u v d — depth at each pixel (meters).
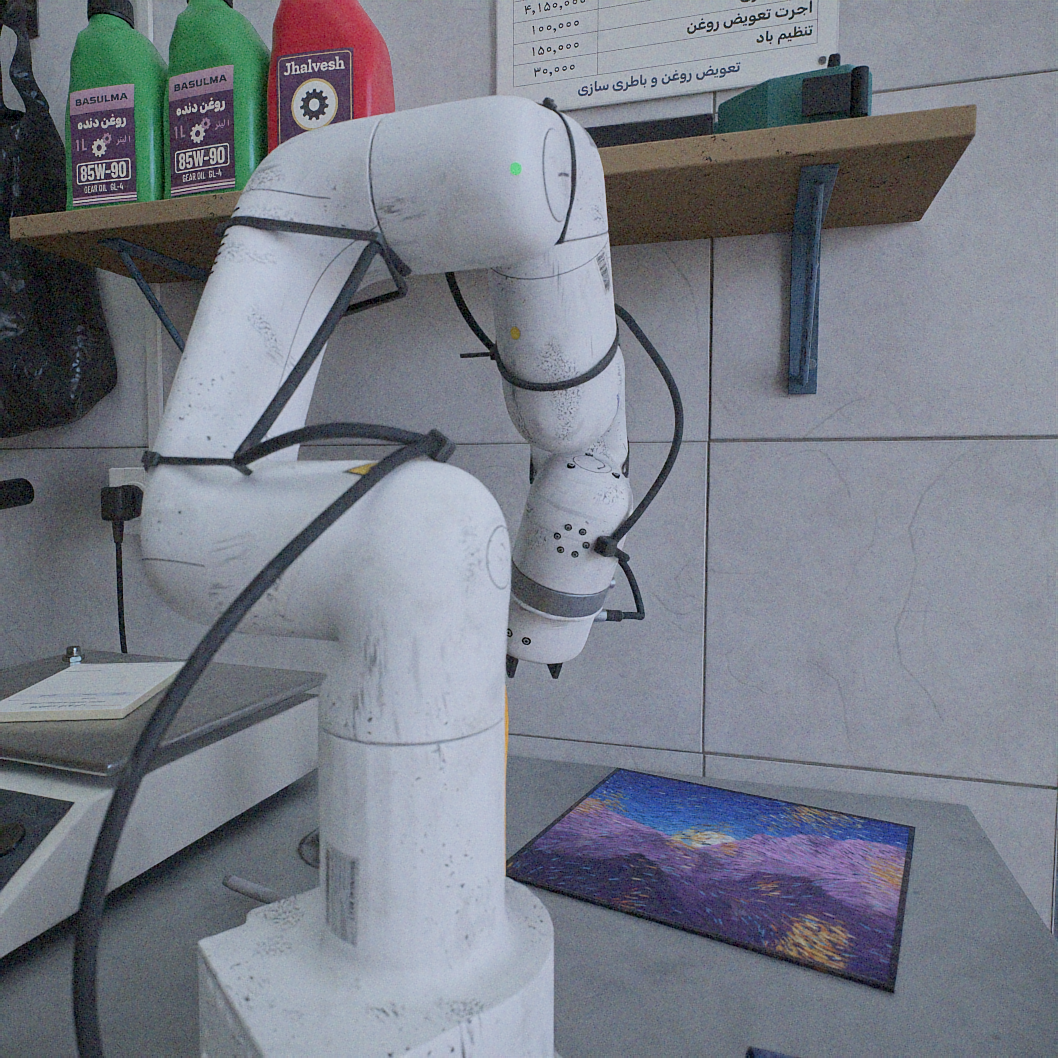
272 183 0.389
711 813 0.630
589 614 0.565
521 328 0.475
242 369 0.368
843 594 0.676
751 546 0.695
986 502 0.641
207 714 0.579
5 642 0.948
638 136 0.573
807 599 0.685
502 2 0.725
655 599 0.722
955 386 0.642
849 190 0.571
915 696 0.665
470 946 0.311
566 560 0.534
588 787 0.688
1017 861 0.650
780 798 0.666
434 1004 0.294
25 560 0.932
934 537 0.653
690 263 0.696
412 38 0.757
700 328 0.697
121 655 0.770
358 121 0.390
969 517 0.645
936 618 0.657
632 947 0.454
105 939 0.460
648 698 0.729
